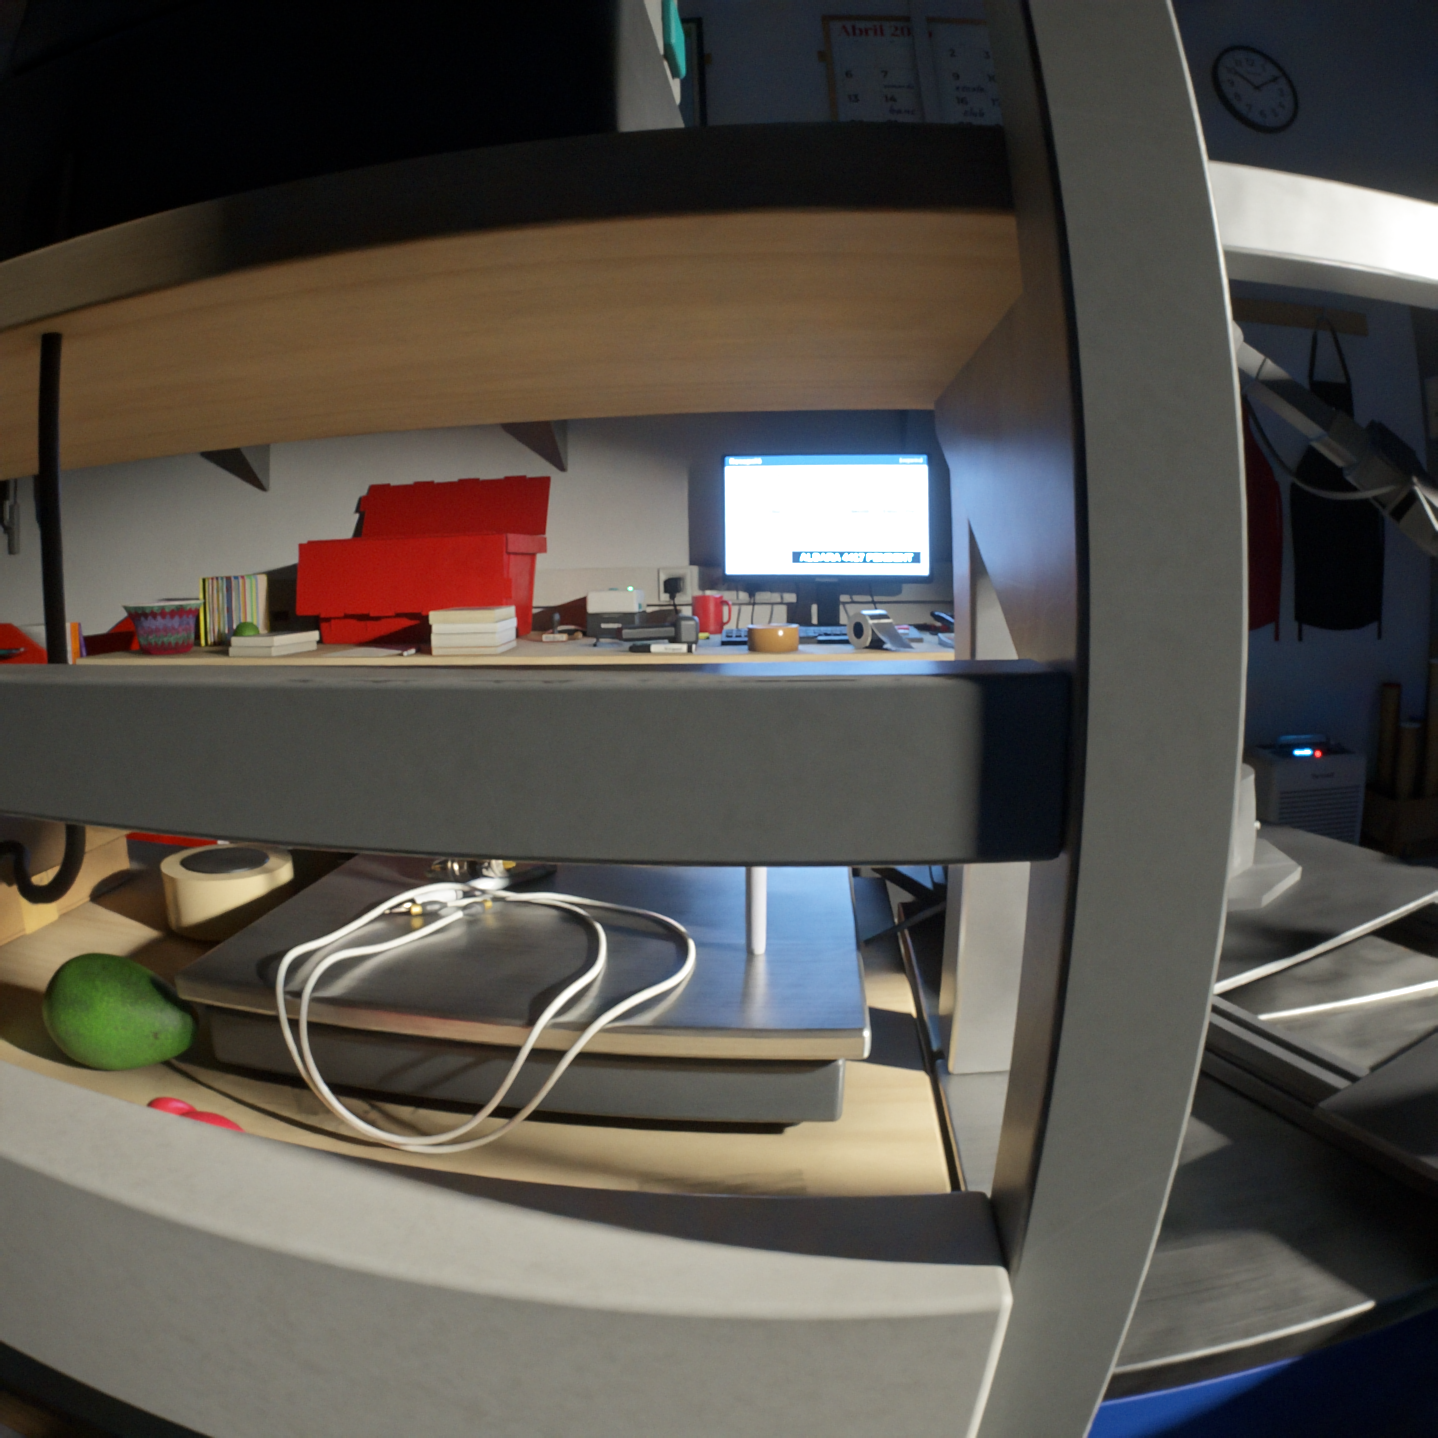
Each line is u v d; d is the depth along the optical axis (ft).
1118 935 0.472
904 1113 1.535
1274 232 1.453
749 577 8.543
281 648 7.205
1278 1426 0.794
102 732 0.556
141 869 2.890
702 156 0.568
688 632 7.134
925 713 0.488
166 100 0.658
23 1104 0.634
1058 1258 0.488
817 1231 0.558
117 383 0.912
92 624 10.128
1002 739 0.484
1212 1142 1.273
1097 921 0.473
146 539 9.942
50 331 0.675
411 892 1.986
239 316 0.725
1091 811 0.470
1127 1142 0.478
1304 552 8.208
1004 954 1.621
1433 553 2.026
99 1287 0.560
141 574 9.980
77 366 0.810
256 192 0.610
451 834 0.527
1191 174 0.436
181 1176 0.583
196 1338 0.549
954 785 0.489
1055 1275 0.489
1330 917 1.831
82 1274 0.562
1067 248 0.451
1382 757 7.826
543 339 0.901
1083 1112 0.480
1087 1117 0.480
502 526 9.135
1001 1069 1.636
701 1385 0.491
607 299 0.765
